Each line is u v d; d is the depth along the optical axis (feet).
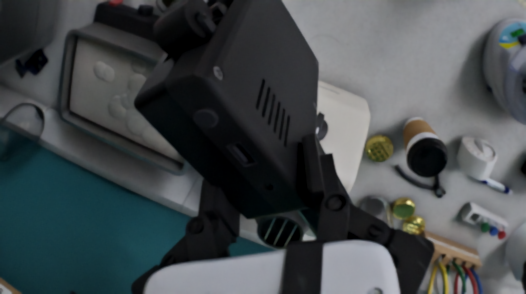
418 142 1.492
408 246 0.427
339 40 1.612
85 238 1.573
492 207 1.973
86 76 1.579
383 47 1.587
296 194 0.543
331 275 0.361
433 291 2.050
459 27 1.434
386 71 1.652
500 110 1.615
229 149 0.485
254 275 0.386
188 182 2.098
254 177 0.524
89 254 1.513
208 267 0.410
